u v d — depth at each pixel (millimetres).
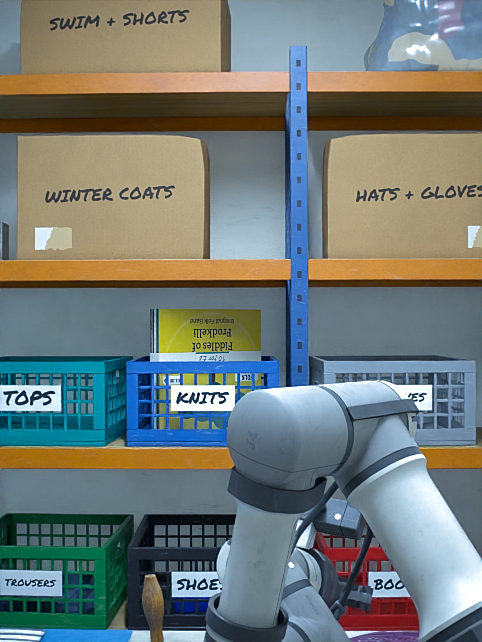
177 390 2217
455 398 2393
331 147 2248
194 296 2666
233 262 2194
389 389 814
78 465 2196
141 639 1388
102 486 2666
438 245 2224
